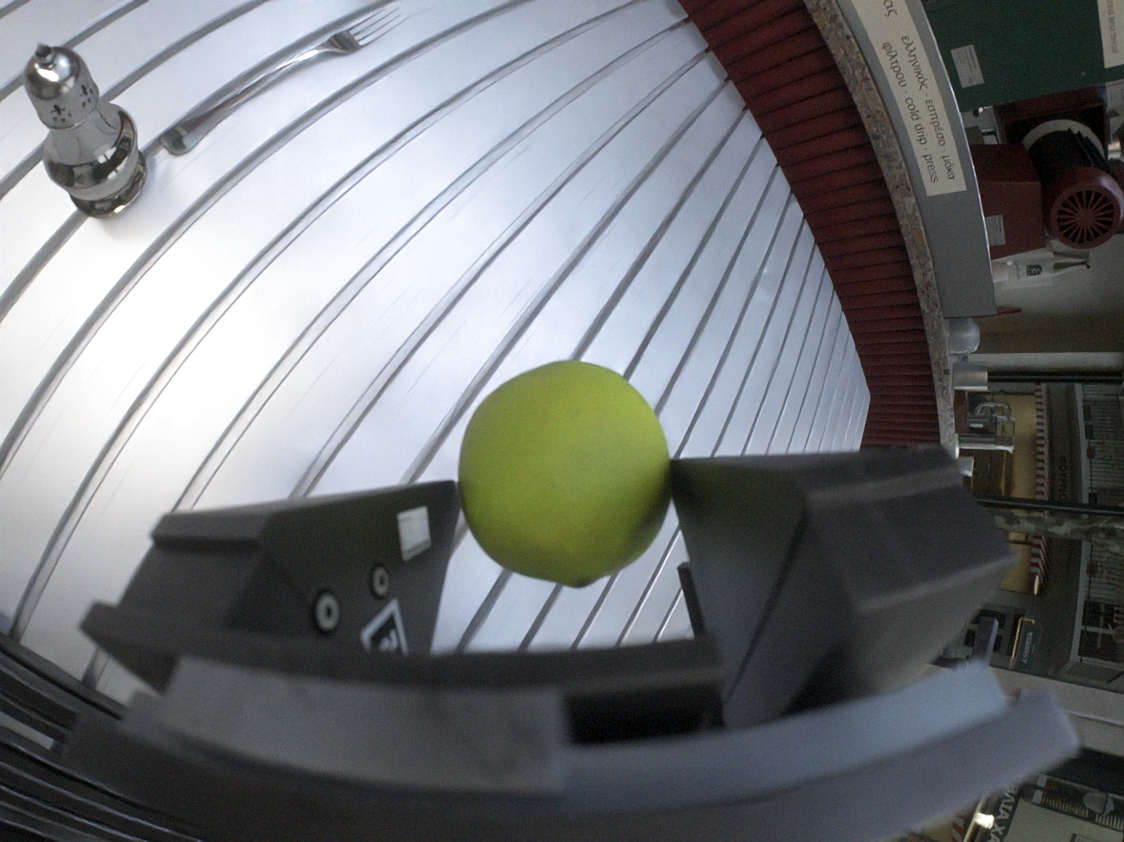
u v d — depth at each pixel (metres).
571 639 0.398
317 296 0.260
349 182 0.275
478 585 0.338
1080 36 0.270
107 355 0.182
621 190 0.417
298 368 0.256
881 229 0.706
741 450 0.558
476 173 0.335
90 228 0.166
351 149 0.263
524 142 0.347
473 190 0.322
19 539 0.146
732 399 0.540
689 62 0.514
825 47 0.503
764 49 0.564
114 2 0.139
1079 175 0.412
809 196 0.755
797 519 0.050
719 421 0.524
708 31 0.585
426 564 0.111
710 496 0.092
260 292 0.238
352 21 0.255
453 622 0.326
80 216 0.165
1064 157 0.449
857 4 0.408
